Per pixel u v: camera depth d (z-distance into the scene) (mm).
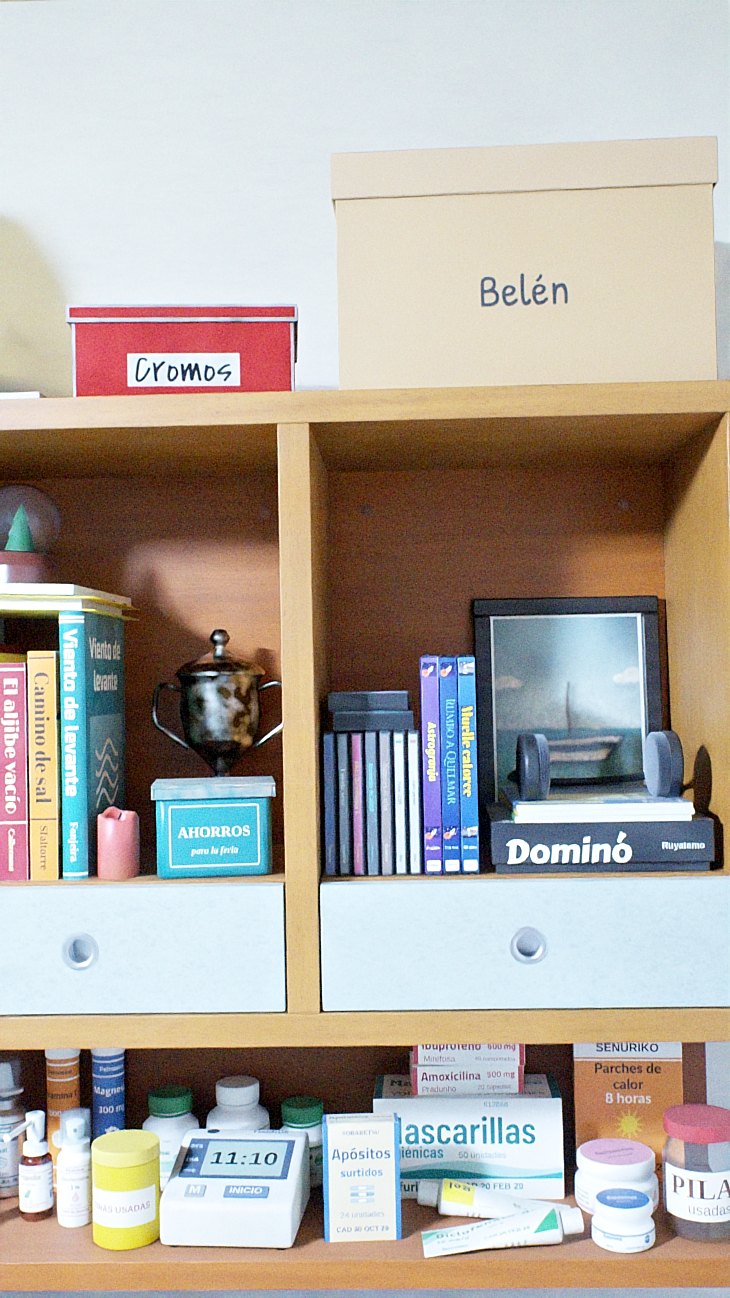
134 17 1354
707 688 1143
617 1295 1311
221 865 1106
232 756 1259
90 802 1132
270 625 1330
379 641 1326
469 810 1094
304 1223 1169
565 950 1054
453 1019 1054
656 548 1320
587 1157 1185
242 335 1105
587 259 1087
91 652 1146
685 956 1051
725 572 1071
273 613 1330
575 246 1088
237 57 1350
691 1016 1048
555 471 1324
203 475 1333
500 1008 1064
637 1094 1252
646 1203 1108
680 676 1254
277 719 1328
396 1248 1114
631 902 1053
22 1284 1100
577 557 1322
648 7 1338
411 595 1326
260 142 1347
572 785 1268
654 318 1083
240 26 1351
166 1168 1245
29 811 1121
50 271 1351
